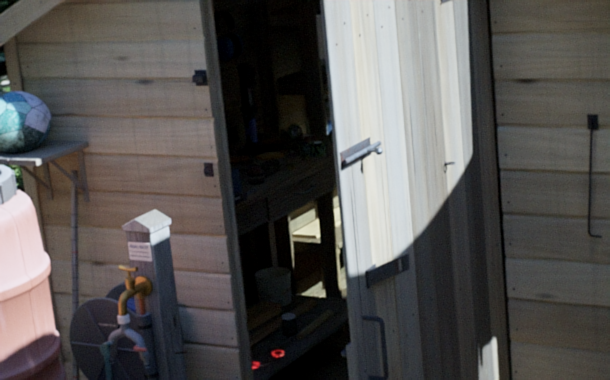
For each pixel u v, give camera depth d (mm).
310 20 5503
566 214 3683
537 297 3786
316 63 5540
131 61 4266
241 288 4330
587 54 3539
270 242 5690
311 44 5529
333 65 2889
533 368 3849
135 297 4067
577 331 3753
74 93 4413
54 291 4679
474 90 3578
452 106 3454
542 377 3842
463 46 3502
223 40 5342
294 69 6013
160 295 4031
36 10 4247
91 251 4551
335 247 5722
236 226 4286
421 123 3292
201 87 4162
